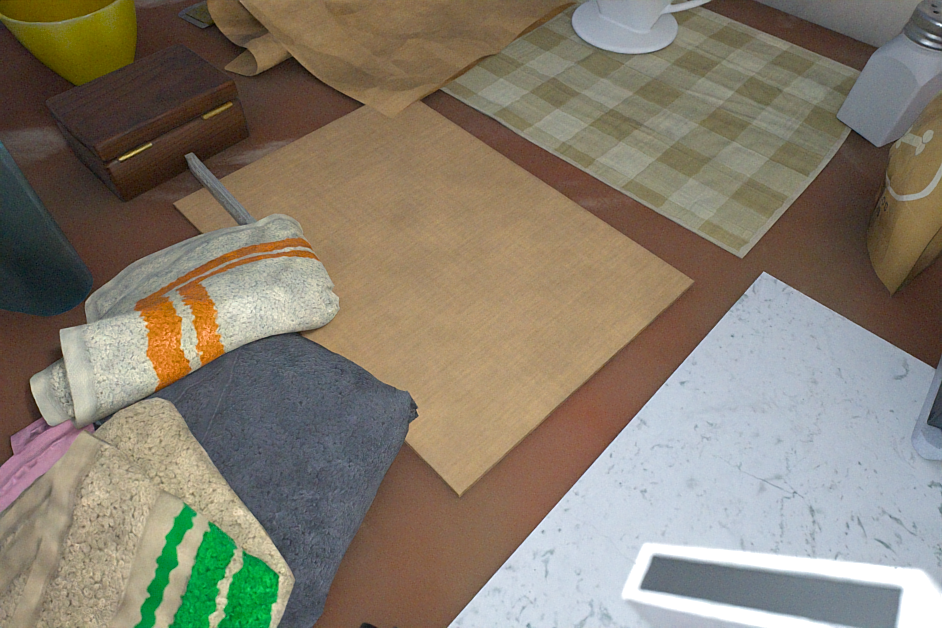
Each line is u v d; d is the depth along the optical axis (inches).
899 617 2.97
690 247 17.47
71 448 10.10
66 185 18.72
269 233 15.48
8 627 10.14
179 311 12.10
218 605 9.59
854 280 16.81
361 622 11.68
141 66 18.99
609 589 11.98
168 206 18.23
